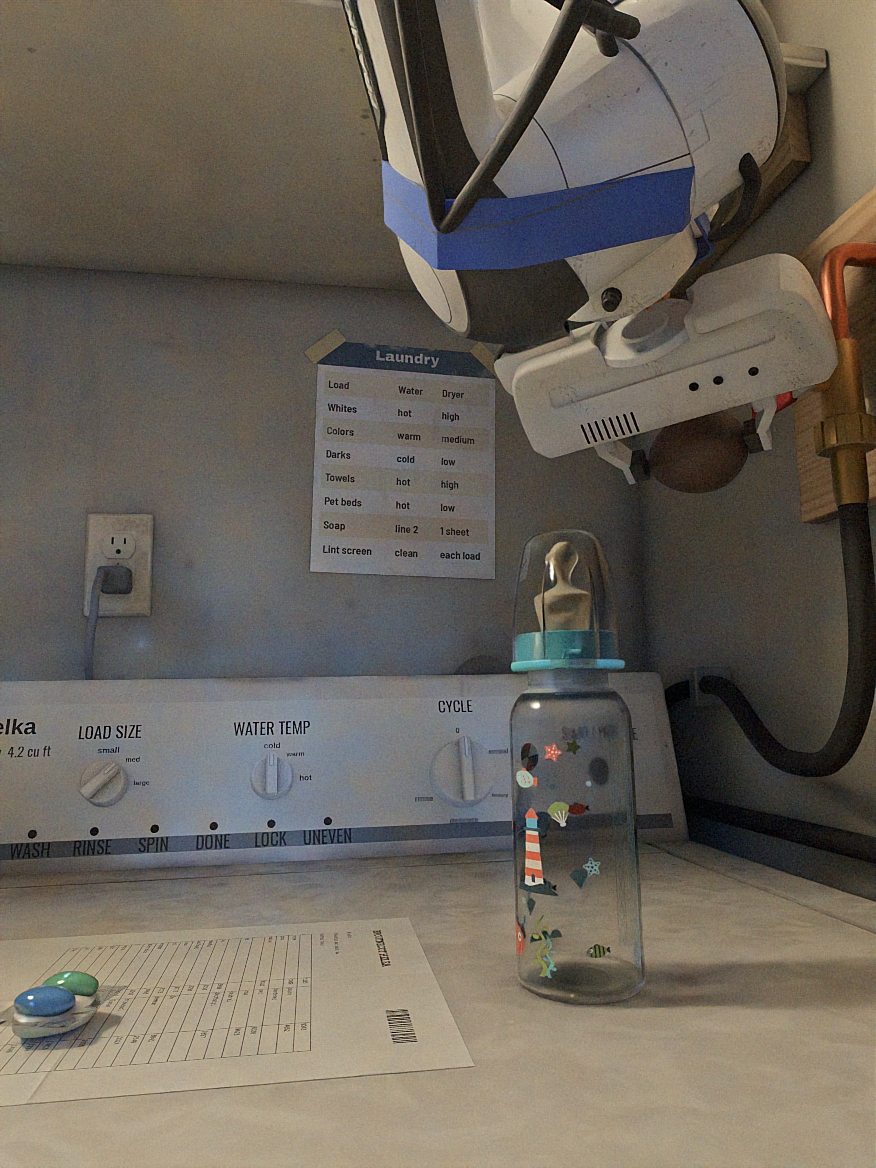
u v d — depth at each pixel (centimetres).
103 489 92.4
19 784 68.1
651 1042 31.0
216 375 96.5
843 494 55.4
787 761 63.4
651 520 99.7
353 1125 25.3
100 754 70.0
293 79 67.2
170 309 96.7
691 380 52.5
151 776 70.0
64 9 60.0
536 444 58.9
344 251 92.8
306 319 99.3
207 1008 35.3
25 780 68.3
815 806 68.4
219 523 94.1
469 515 99.2
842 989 36.1
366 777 72.9
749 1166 22.6
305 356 98.7
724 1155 23.2
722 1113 25.6
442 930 46.8
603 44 33.2
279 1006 35.4
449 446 100.0
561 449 58.7
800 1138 24.0
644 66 33.1
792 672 71.7
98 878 63.8
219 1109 26.5
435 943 44.3
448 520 98.6
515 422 102.0
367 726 74.6
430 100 30.0
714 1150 23.5
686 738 90.7
